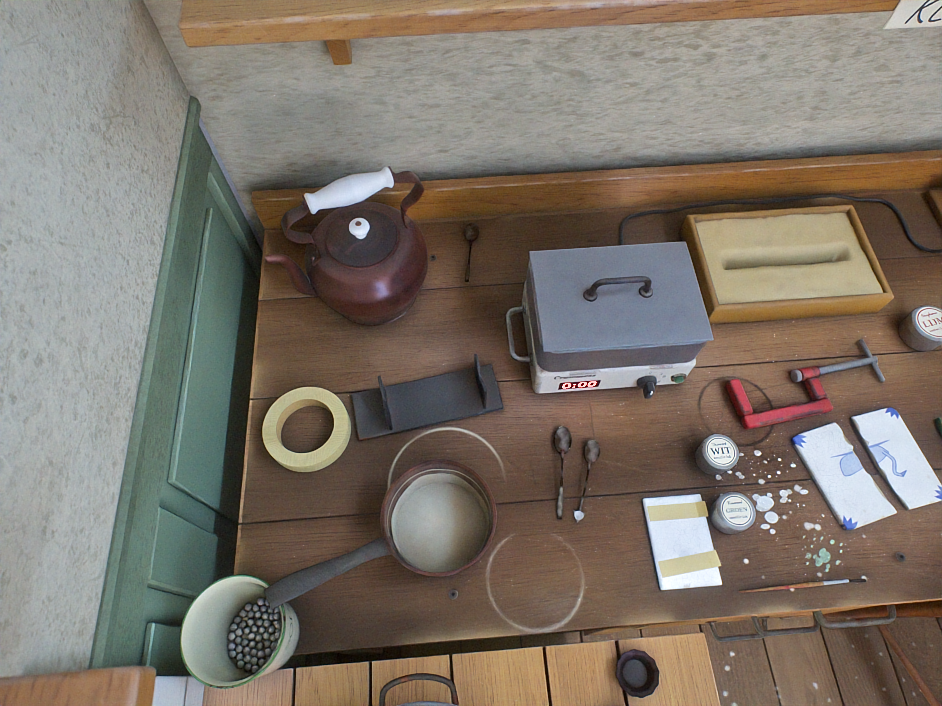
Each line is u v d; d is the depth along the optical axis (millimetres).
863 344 893
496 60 813
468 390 866
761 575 762
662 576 756
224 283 940
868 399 867
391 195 950
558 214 1013
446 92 852
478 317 926
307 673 715
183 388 782
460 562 766
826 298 888
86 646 520
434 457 829
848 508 791
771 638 1514
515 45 795
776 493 808
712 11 518
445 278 957
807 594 752
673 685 709
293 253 978
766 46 826
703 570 759
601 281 752
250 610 737
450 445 837
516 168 992
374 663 719
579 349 748
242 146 908
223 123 869
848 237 947
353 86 831
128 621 601
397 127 899
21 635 446
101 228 588
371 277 812
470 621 739
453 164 973
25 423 465
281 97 838
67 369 521
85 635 520
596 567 766
